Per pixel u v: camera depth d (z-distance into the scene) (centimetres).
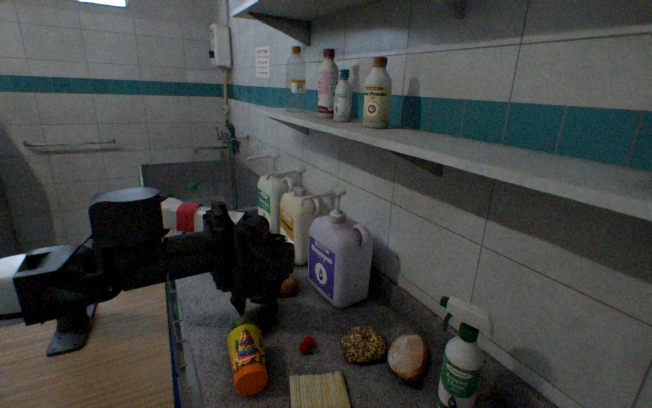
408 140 64.5
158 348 81.0
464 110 71.4
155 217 39.1
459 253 77.2
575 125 53.8
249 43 187.1
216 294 100.6
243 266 44.1
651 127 45.9
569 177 40.3
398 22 85.2
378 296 103.1
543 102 57.5
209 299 98.2
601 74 50.0
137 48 231.2
